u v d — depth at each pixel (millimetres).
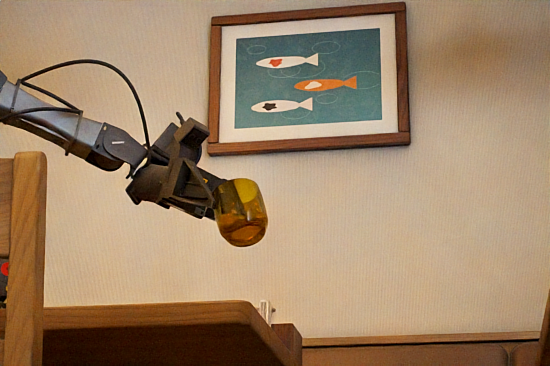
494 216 2804
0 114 1918
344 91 2965
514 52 2934
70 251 2964
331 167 2917
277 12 3061
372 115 2931
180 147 1958
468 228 2806
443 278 2776
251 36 3062
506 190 2821
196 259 2899
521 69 2916
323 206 2887
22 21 3213
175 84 3069
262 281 2851
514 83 2907
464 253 2787
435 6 3014
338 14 3029
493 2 2989
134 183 1977
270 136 2960
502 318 2721
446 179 2856
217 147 2964
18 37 3199
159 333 1506
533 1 2971
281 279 2844
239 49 3056
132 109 3066
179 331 1495
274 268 2856
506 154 2850
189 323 1462
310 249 2856
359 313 2783
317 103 2967
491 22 2972
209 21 3113
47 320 1495
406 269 2799
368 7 3020
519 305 2724
